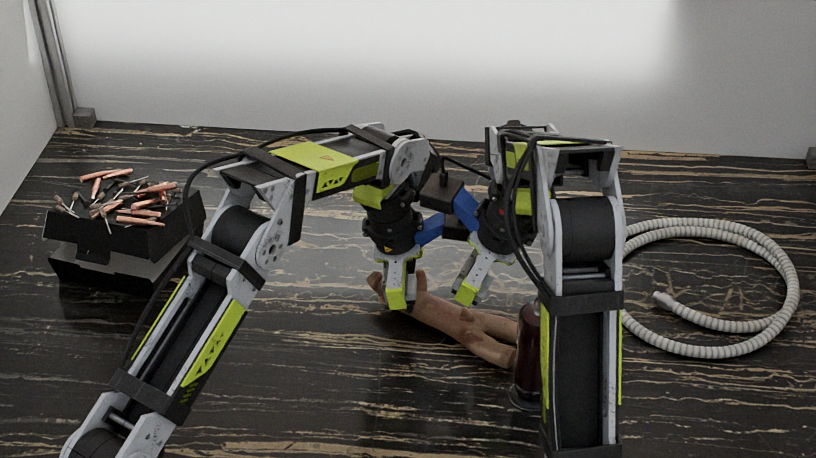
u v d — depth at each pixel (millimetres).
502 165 1151
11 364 1396
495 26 1678
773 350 1423
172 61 1773
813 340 1438
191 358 1052
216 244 1096
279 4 1690
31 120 1735
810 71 1677
